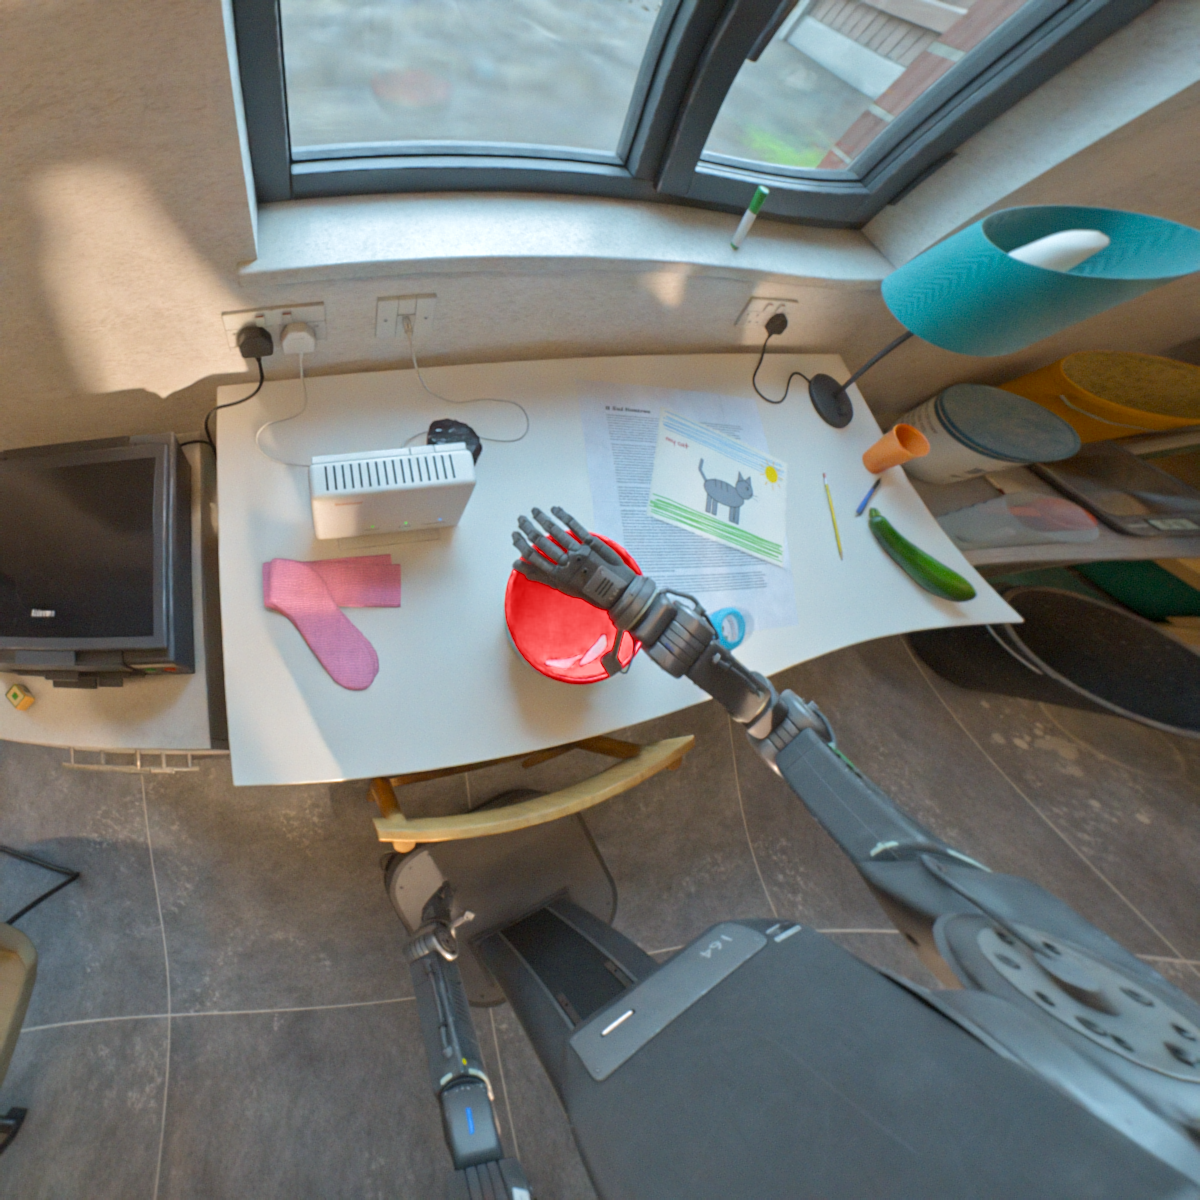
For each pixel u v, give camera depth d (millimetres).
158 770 1022
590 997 599
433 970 637
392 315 880
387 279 825
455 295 865
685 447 901
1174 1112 270
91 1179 931
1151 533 1028
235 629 792
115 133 559
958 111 656
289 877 1219
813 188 751
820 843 1151
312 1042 1003
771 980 337
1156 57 604
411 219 798
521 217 803
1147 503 1058
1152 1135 264
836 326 953
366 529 819
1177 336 1130
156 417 1074
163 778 1339
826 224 839
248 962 1095
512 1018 1015
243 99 671
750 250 800
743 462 886
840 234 844
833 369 984
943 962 354
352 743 720
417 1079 971
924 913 349
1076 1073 278
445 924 761
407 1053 991
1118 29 620
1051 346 1105
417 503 758
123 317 832
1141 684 1191
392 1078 972
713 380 964
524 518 654
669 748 651
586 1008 586
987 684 1249
